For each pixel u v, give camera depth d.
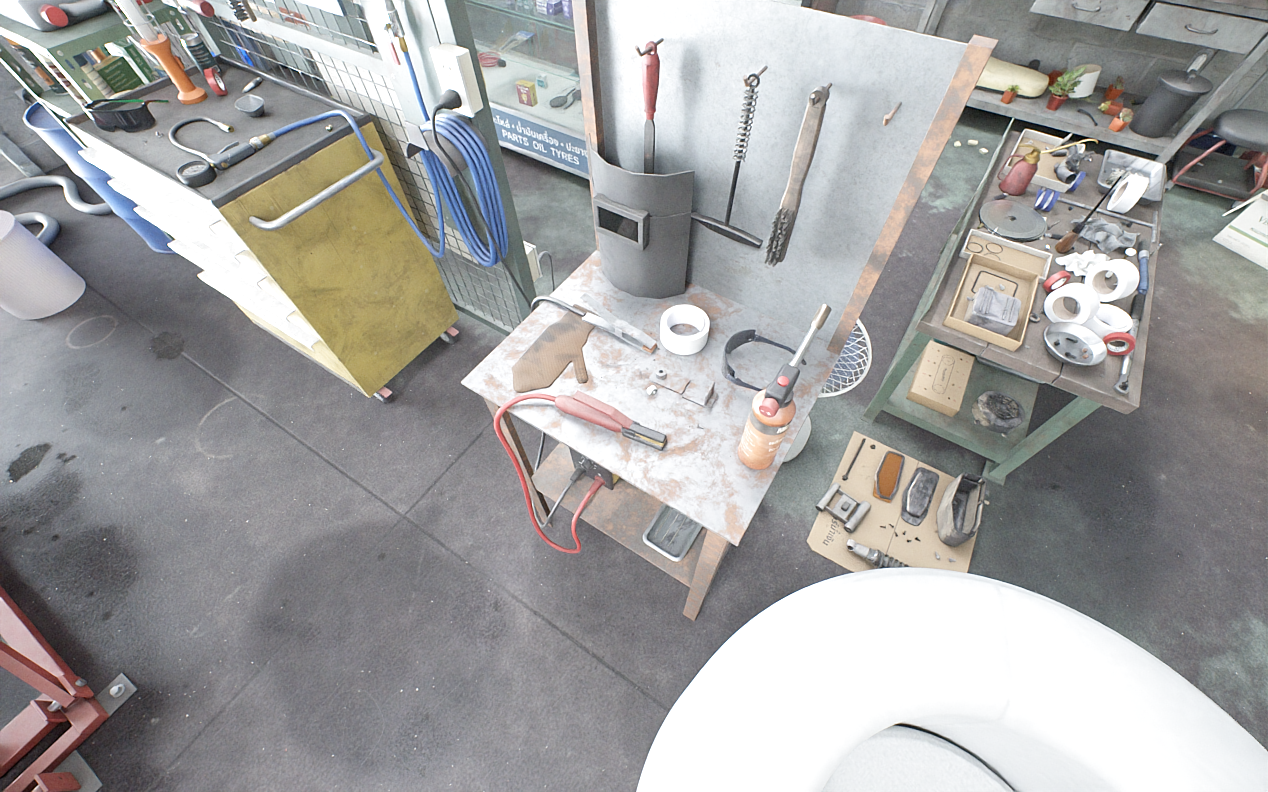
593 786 1.300
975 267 1.552
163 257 2.427
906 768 0.988
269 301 1.500
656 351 1.060
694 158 0.930
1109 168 1.837
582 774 1.314
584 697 1.409
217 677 1.442
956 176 2.753
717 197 0.964
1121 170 1.830
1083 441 1.846
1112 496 1.728
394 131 1.440
